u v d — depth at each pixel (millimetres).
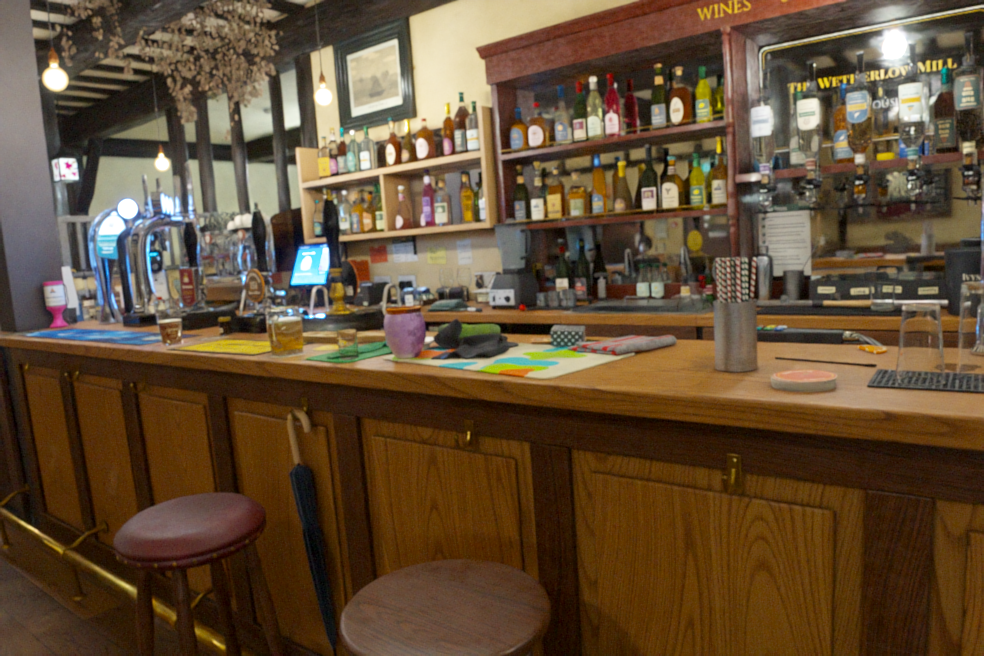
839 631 1084
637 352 1498
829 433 961
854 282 2595
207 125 5524
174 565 1422
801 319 2345
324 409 1792
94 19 3886
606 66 3253
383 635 1027
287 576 2036
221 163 8934
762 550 1133
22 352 3182
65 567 3075
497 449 1473
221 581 1738
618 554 1309
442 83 3911
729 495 1158
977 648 952
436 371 1449
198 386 2180
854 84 2380
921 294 2460
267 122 7691
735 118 2781
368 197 4168
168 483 2429
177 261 8499
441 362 1533
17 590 2865
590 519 1353
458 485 1542
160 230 3437
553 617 1424
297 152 4416
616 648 1343
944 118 2383
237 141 5240
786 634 1127
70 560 2668
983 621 943
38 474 3320
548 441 1365
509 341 1799
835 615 1085
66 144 7066
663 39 2879
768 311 2472
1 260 3303
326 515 1866
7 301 3331
